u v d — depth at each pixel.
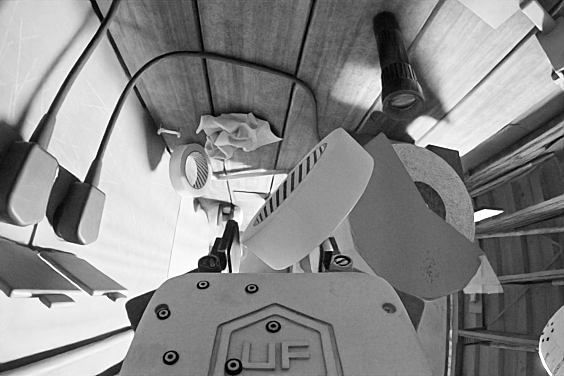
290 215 0.145
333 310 0.086
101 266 0.346
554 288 1.282
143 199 0.488
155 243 0.574
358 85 0.349
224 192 0.844
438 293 0.273
